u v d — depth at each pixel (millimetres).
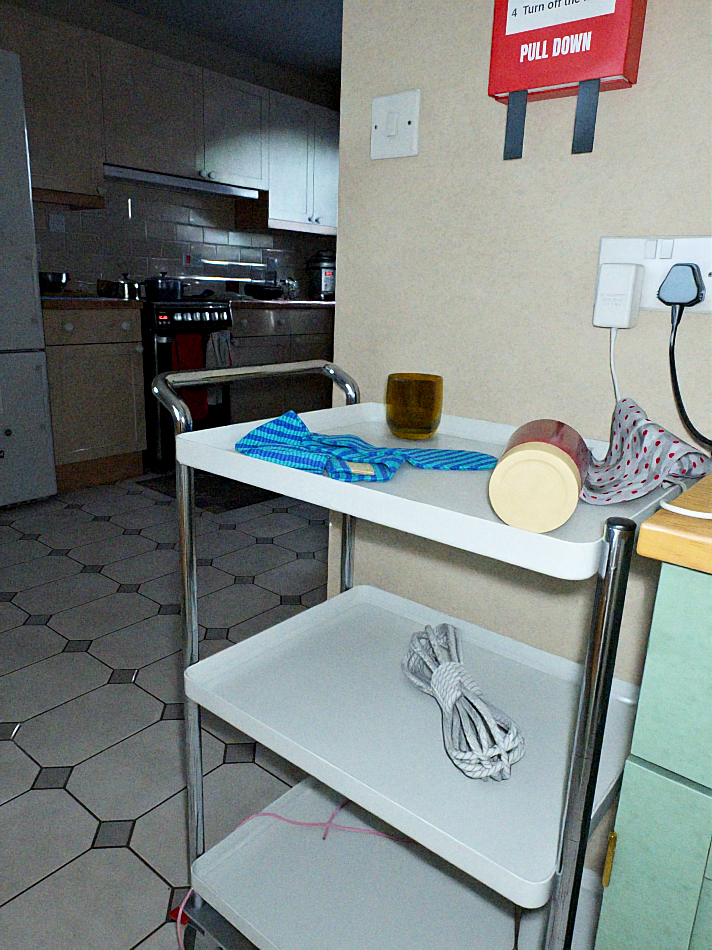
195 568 870
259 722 787
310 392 4485
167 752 1536
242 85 3910
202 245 4284
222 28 3853
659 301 815
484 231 949
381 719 845
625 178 822
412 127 979
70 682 1785
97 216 3725
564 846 579
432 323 1030
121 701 1713
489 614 1062
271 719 837
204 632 2063
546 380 933
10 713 1651
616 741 820
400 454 795
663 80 778
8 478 2972
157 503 3219
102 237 3771
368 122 1035
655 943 528
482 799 719
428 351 1044
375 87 1017
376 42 1002
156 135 3568
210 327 3697
